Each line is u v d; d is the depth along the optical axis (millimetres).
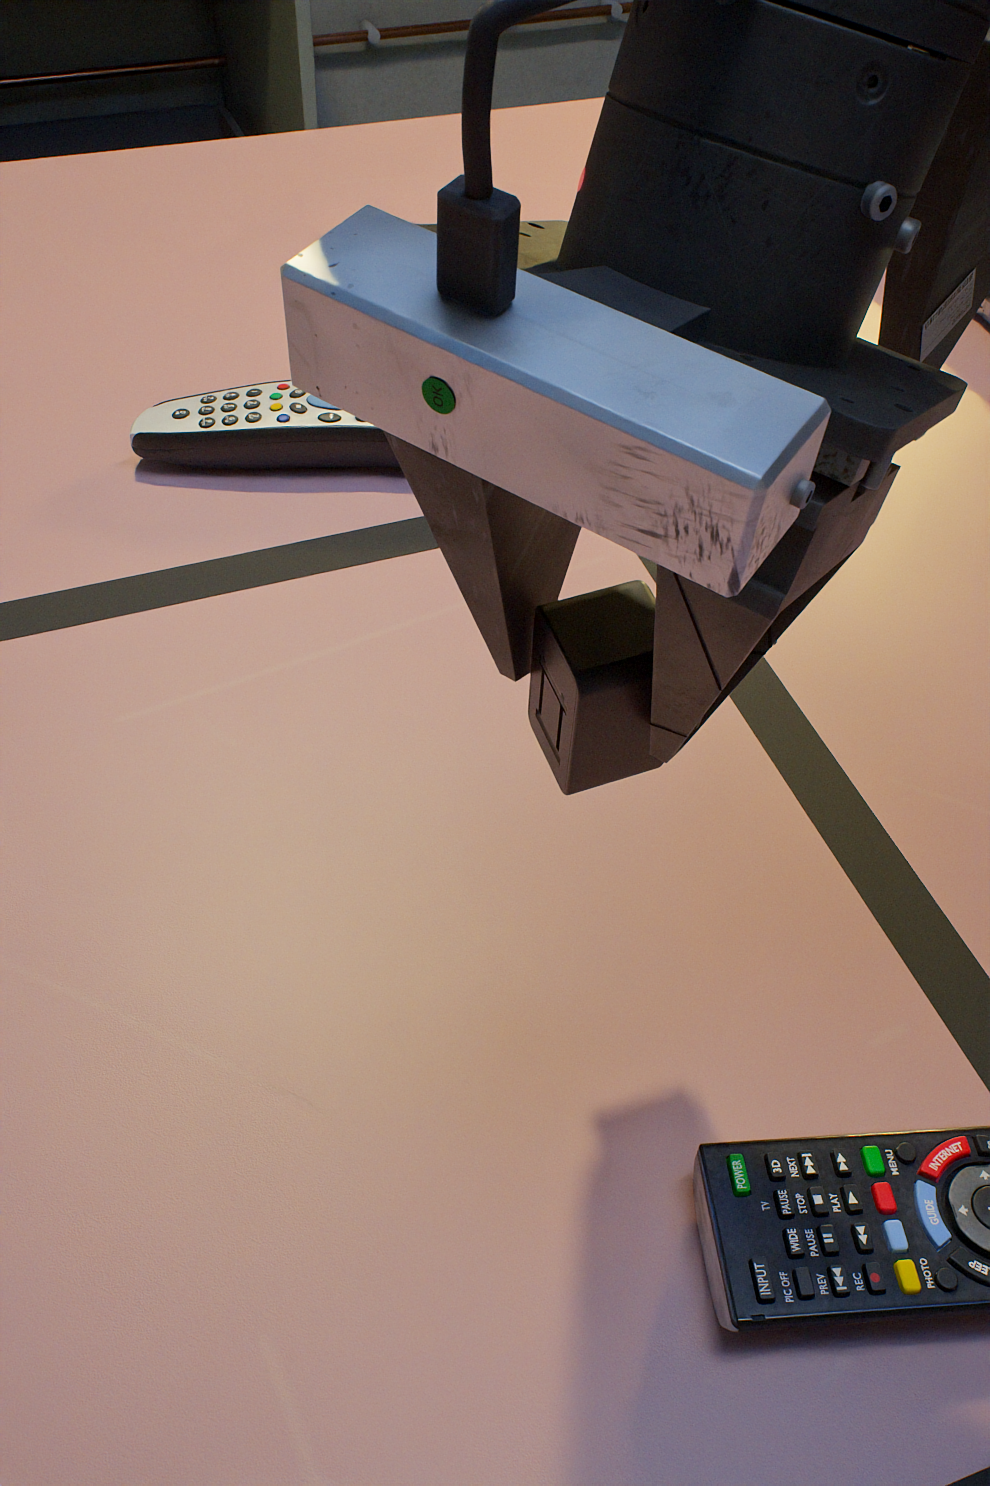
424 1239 357
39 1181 365
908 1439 327
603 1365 336
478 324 204
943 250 308
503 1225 360
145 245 743
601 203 239
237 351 669
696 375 198
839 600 549
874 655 526
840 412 220
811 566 248
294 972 414
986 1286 334
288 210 780
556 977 416
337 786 468
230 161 823
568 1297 348
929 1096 392
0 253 731
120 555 554
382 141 852
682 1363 337
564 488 207
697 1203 360
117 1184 365
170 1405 327
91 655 511
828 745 491
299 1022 402
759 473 185
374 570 552
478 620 321
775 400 196
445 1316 343
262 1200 363
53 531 563
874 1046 403
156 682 502
